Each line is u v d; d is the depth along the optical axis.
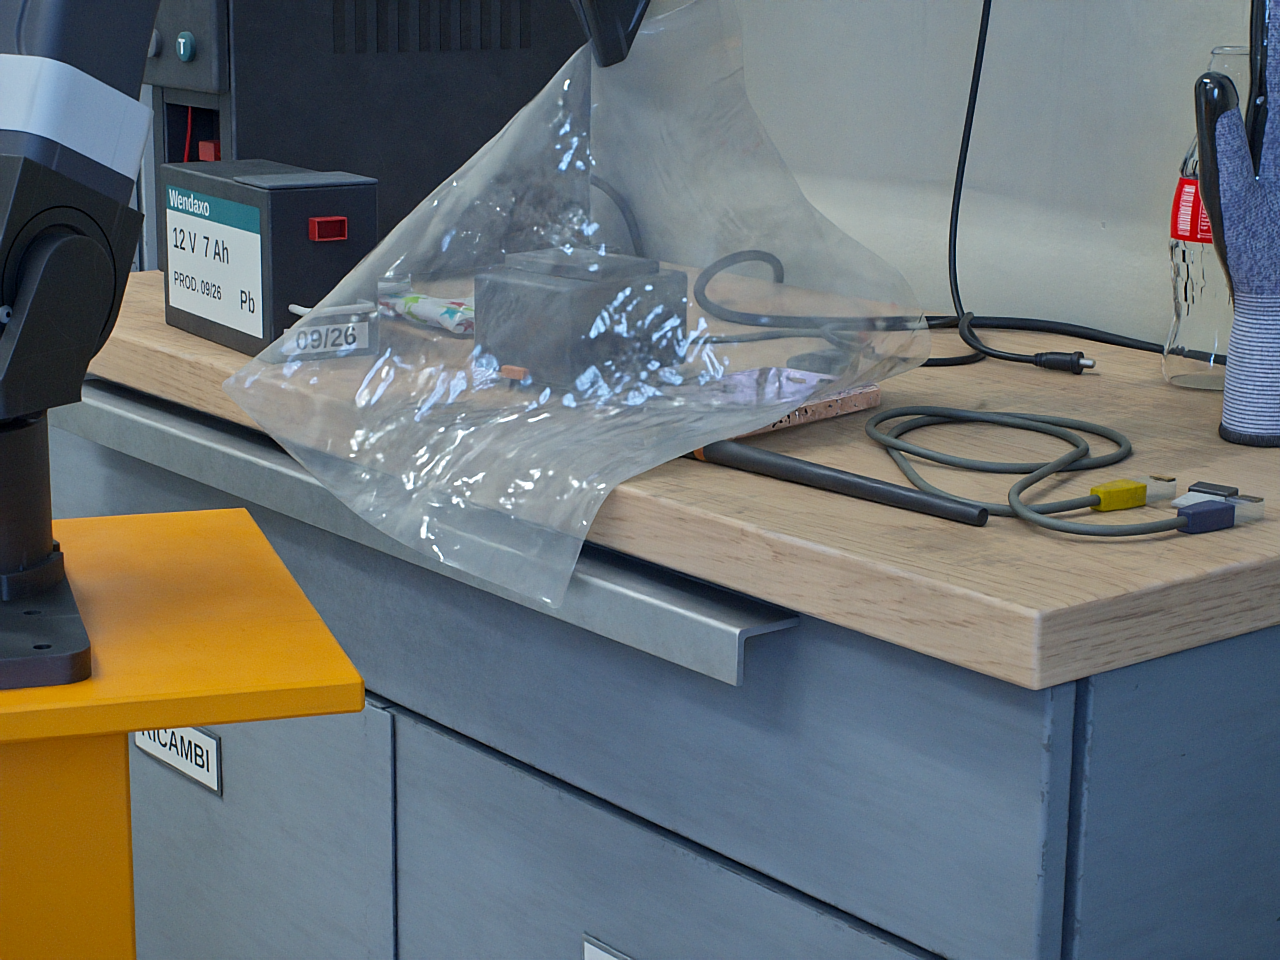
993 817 0.914
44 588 0.836
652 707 1.072
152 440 1.341
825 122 1.575
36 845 0.827
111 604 0.855
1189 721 0.935
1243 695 0.954
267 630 0.827
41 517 0.837
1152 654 0.900
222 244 1.336
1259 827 0.978
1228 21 1.317
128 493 1.450
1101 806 0.911
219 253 1.341
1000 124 1.456
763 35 1.610
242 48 1.476
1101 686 0.897
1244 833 0.972
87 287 0.825
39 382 0.812
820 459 1.090
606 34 1.113
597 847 1.119
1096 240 1.410
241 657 0.797
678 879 1.074
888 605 0.915
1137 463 1.090
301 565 1.299
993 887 0.919
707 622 0.980
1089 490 1.038
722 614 0.986
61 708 0.749
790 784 1.005
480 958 1.211
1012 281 1.465
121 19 0.847
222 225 1.333
